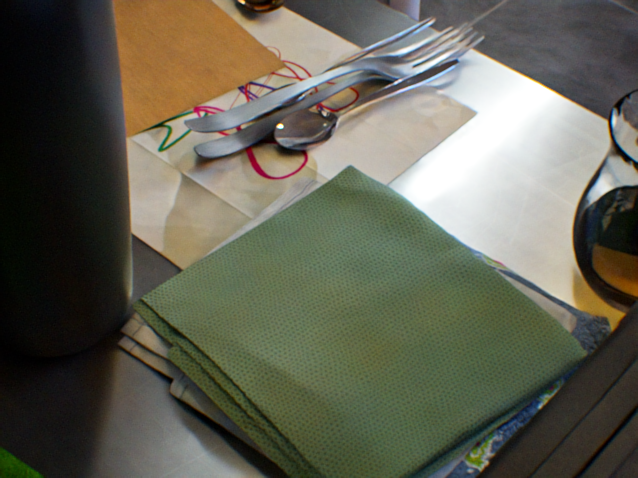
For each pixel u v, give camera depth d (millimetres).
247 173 755
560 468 461
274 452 603
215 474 610
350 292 658
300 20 859
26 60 509
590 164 756
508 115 788
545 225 721
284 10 867
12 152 539
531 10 2213
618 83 2070
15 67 509
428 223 686
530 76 2085
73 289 617
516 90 805
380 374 620
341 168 756
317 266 671
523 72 2092
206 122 743
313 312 649
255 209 734
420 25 819
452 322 642
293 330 641
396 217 691
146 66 826
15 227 573
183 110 794
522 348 629
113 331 674
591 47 2138
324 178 750
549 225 721
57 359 661
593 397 485
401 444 589
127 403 641
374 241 682
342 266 670
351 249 678
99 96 554
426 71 804
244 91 808
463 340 634
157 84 813
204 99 800
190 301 669
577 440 469
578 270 697
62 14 508
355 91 805
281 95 764
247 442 616
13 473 589
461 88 807
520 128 779
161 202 739
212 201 739
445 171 754
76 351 655
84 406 640
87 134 558
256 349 632
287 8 870
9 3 487
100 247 611
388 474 577
